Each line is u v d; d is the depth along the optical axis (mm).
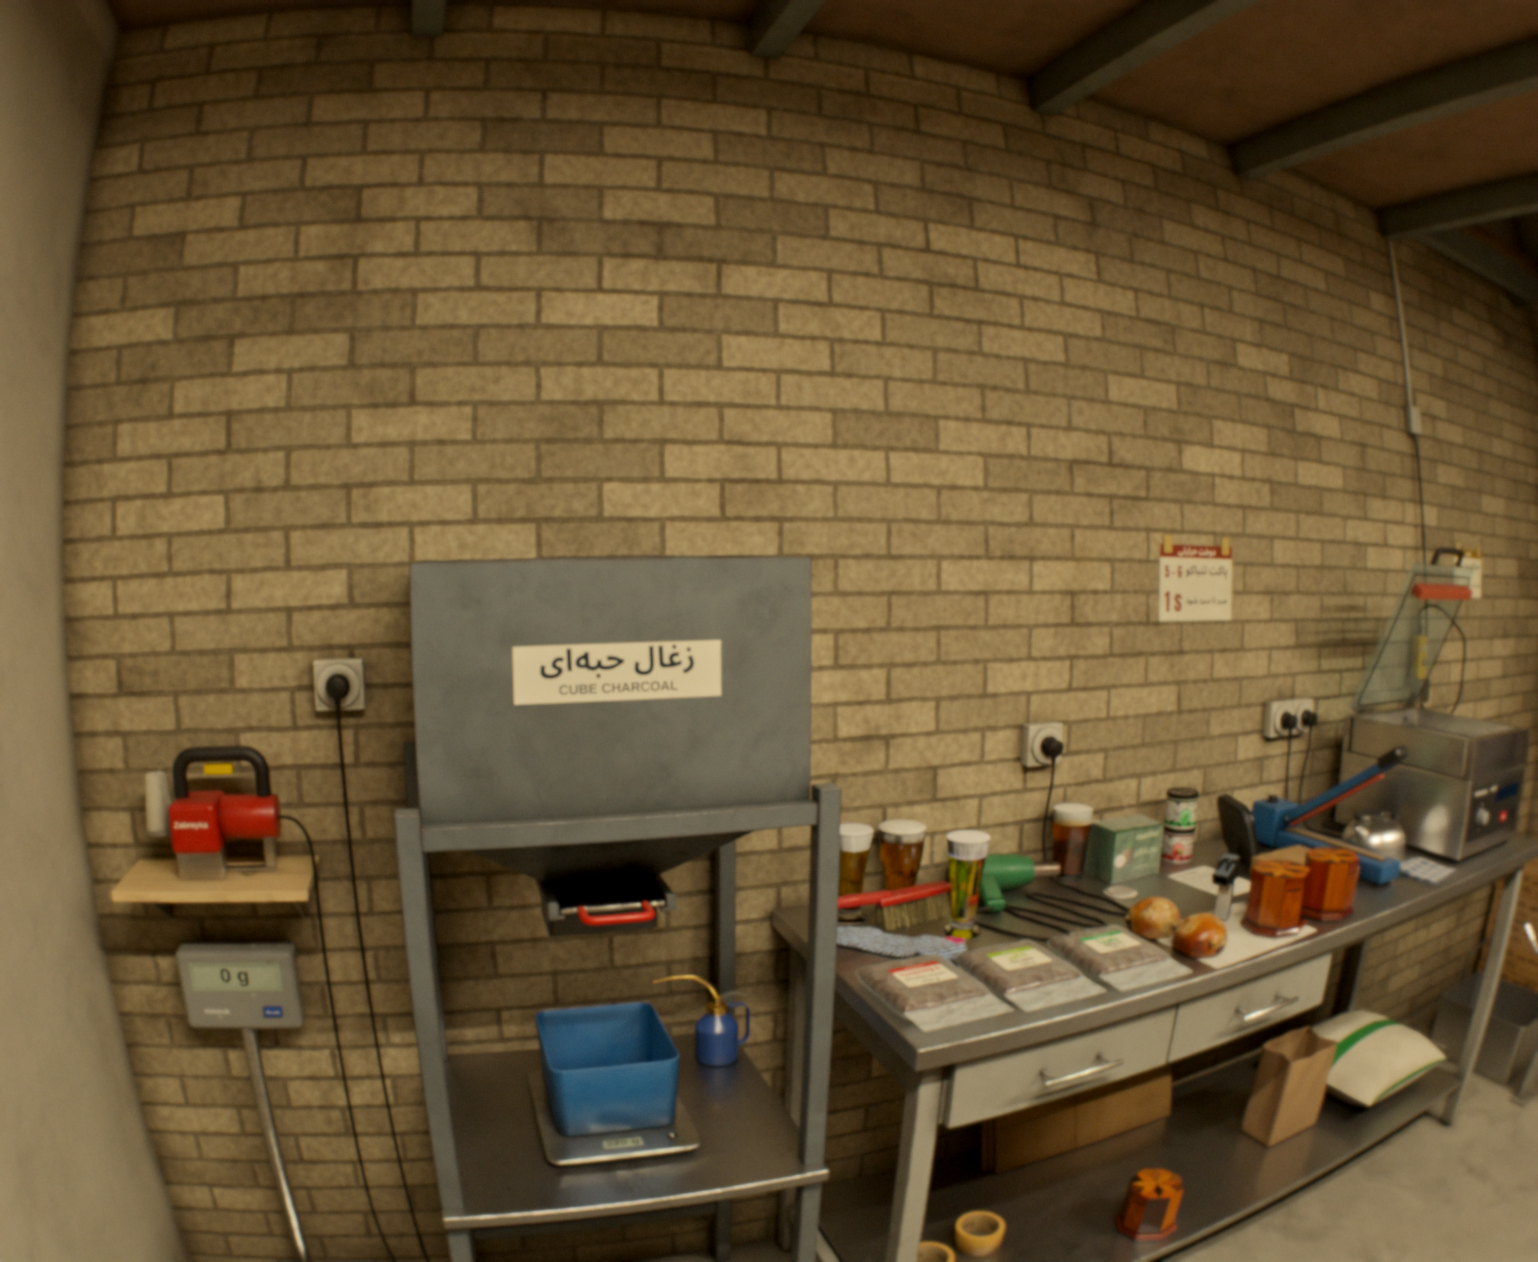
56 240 1312
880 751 1889
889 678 1878
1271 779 2175
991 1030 1306
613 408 1703
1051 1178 1870
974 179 1822
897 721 1891
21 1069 1100
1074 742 2000
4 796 1200
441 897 1717
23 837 1257
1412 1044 1881
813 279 1763
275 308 1542
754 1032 1891
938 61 1778
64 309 1402
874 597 1853
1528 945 2366
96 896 1560
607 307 1681
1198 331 1993
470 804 1226
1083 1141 1980
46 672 1407
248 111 1478
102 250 1445
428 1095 1217
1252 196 2013
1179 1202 1684
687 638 1270
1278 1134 1805
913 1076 1339
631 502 1727
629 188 1665
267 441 1566
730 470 1763
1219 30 1431
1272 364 2061
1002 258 1853
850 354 1795
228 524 1565
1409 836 1852
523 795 1241
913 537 1861
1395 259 2179
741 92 1691
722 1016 1710
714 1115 1528
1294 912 1488
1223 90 1691
